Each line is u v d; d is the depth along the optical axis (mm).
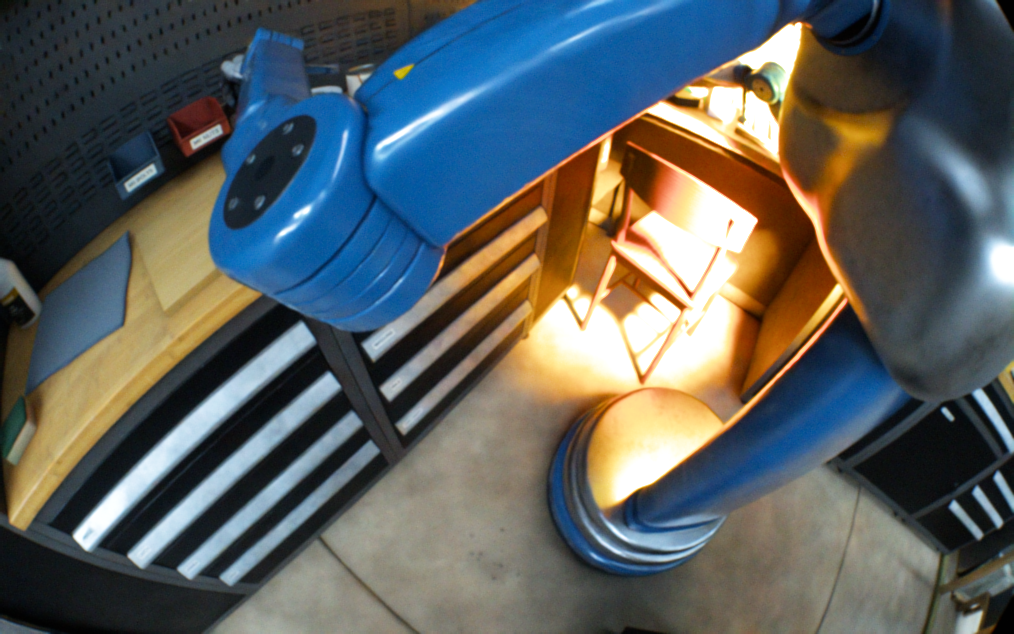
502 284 1047
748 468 441
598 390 1399
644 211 1774
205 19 473
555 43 138
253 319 473
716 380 1416
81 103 344
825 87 240
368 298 196
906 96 131
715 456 515
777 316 1308
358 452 903
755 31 162
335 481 857
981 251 76
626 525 827
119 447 335
